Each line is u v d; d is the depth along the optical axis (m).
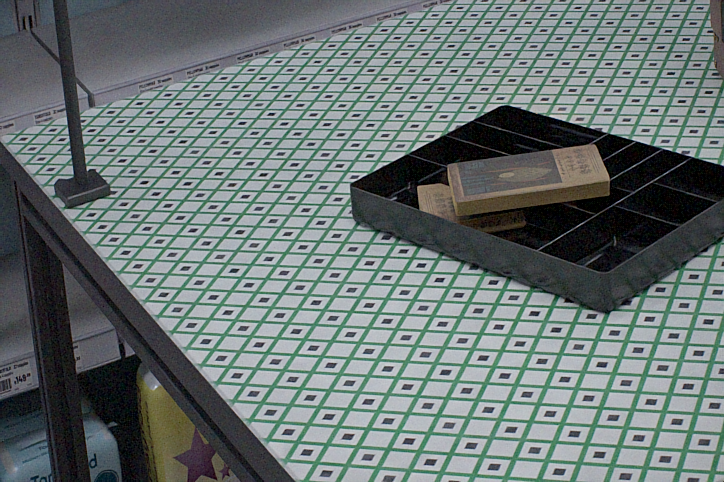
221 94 2.726
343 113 2.603
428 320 2.040
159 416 3.125
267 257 2.227
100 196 2.441
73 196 2.425
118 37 3.235
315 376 1.961
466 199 2.149
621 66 2.637
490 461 1.777
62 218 2.421
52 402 2.754
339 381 1.946
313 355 2.002
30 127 2.704
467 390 1.899
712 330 1.945
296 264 2.201
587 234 2.109
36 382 3.067
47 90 3.043
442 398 1.891
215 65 3.080
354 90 2.676
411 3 3.205
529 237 2.185
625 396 1.851
